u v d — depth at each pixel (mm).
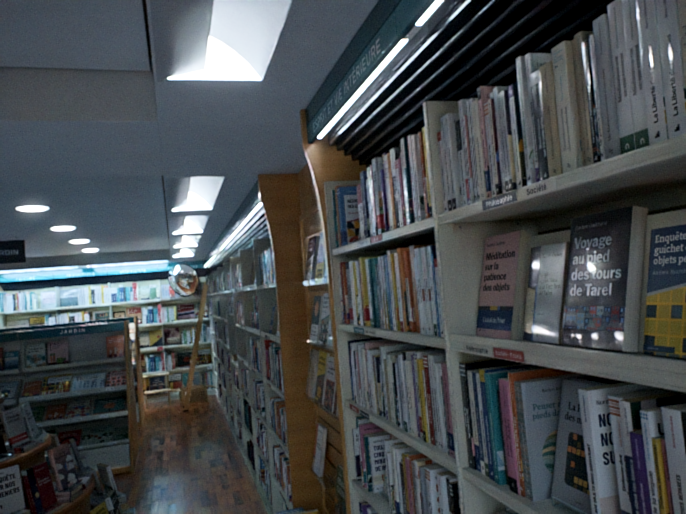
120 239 7563
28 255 8665
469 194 1176
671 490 748
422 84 1496
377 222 1699
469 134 1169
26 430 3557
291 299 3270
